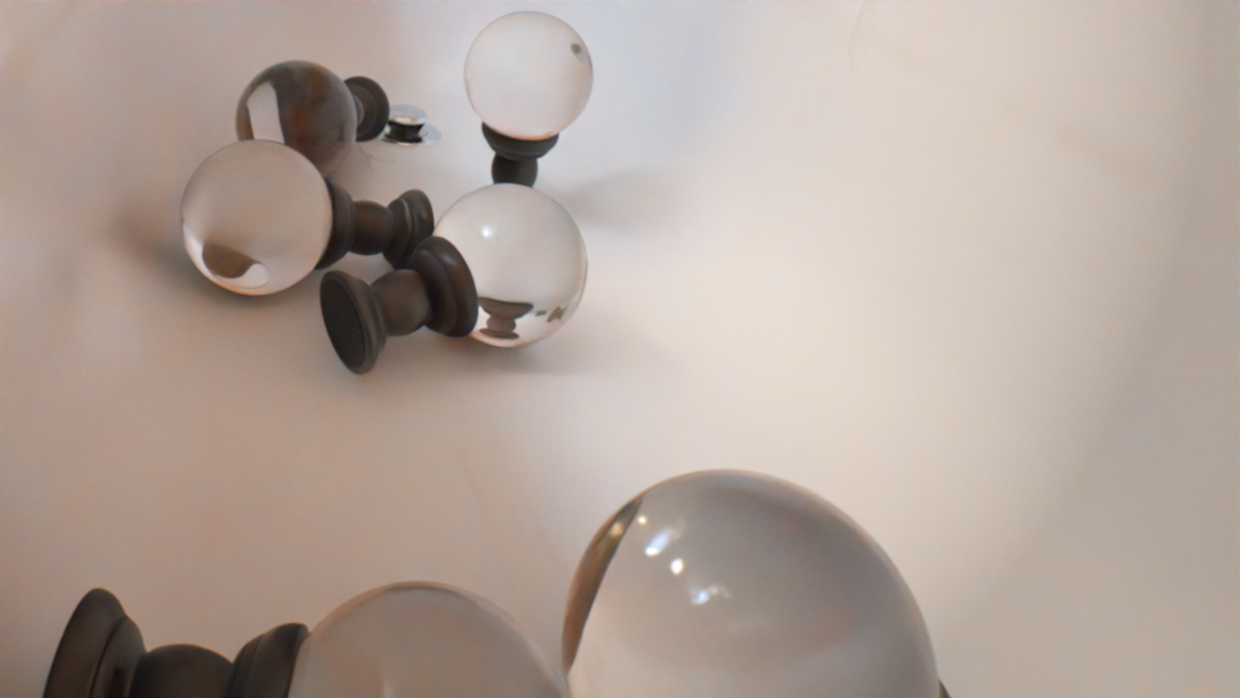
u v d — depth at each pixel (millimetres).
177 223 742
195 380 583
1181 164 439
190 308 651
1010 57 552
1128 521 429
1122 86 477
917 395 560
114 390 530
